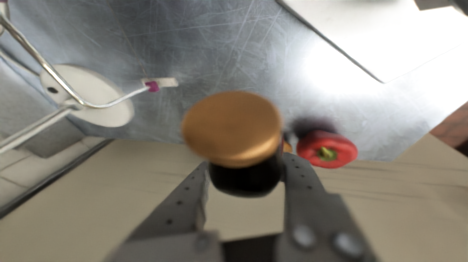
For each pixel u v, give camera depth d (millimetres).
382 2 139
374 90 211
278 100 247
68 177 374
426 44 155
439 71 182
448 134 1151
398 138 261
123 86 280
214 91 255
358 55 172
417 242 235
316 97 232
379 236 244
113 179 363
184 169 382
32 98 322
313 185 69
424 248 228
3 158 307
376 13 145
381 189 315
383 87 206
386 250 228
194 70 234
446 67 179
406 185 320
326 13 151
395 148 278
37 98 329
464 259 216
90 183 356
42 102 337
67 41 235
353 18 150
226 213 284
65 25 218
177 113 307
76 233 264
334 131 273
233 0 167
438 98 204
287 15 169
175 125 334
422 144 430
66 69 254
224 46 202
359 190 314
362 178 339
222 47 204
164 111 309
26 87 312
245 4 168
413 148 417
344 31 158
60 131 373
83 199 320
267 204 296
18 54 268
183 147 458
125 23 203
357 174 349
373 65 176
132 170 386
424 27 146
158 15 190
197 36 199
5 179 312
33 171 350
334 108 241
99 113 318
